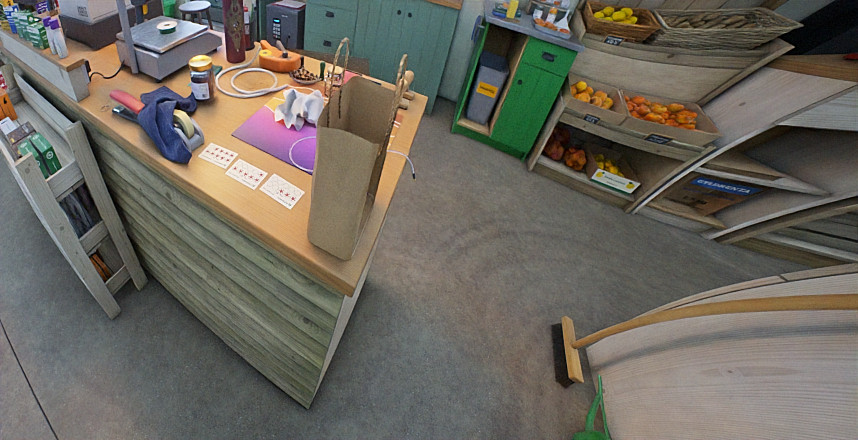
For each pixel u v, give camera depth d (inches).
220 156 27.88
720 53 57.27
